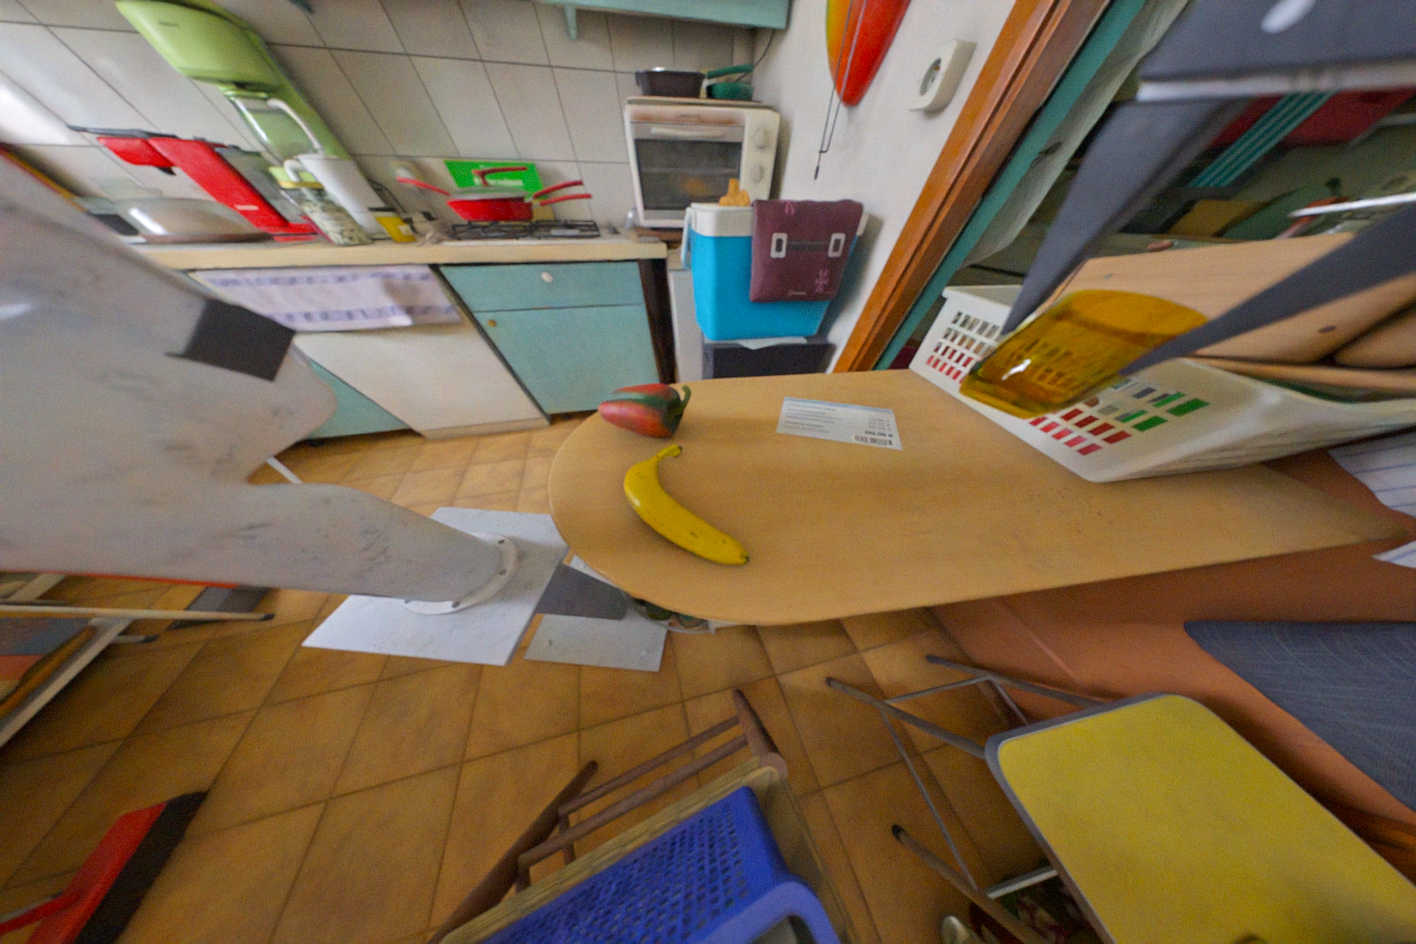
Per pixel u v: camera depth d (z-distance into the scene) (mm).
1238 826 285
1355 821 317
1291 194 1013
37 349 109
